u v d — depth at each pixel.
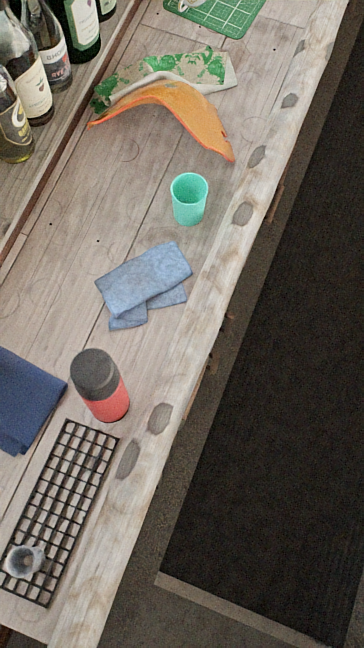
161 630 1.867
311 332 2.196
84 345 1.200
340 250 2.312
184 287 1.241
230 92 1.412
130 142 1.364
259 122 1.383
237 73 1.430
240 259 1.215
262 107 1.397
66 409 1.152
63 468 1.115
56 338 1.202
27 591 1.034
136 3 1.474
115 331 1.207
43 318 1.216
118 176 1.333
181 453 2.048
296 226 2.347
